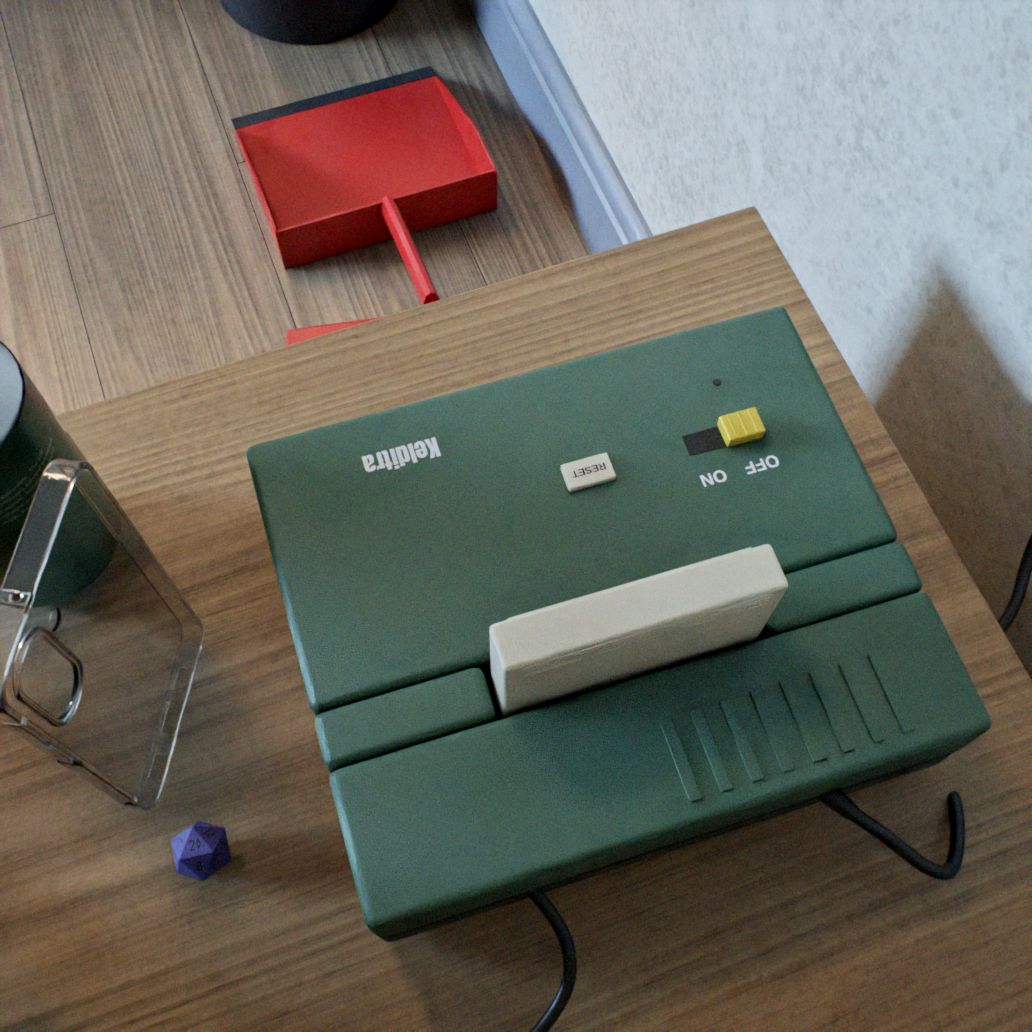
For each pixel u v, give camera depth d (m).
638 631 0.399
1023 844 0.476
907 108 0.621
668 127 0.937
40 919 0.460
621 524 0.466
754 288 0.589
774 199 0.802
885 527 0.466
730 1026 0.446
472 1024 0.445
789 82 0.730
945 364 0.666
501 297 0.585
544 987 0.451
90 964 0.453
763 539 0.463
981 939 0.460
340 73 1.288
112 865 0.469
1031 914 0.464
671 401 0.489
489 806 0.418
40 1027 0.443
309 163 1.229
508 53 1.242
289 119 1.255
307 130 1.248
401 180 1.220
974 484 0.678
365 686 0.437
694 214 0.944
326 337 0.574
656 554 0.460
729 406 0.489
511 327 0.578
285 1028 0.444
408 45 1.306
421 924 0.428
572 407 0.488
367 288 1.168
